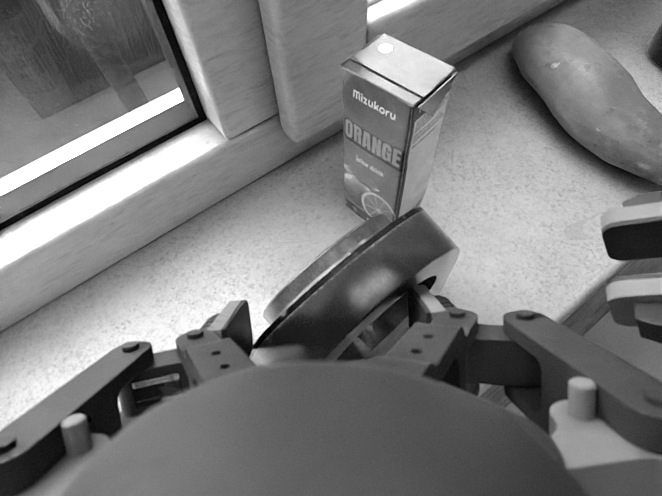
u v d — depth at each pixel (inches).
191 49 8.85
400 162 8.89
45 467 3.29
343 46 9.85
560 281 10.64
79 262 10.76
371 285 5.80
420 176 9.99
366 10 9.52
